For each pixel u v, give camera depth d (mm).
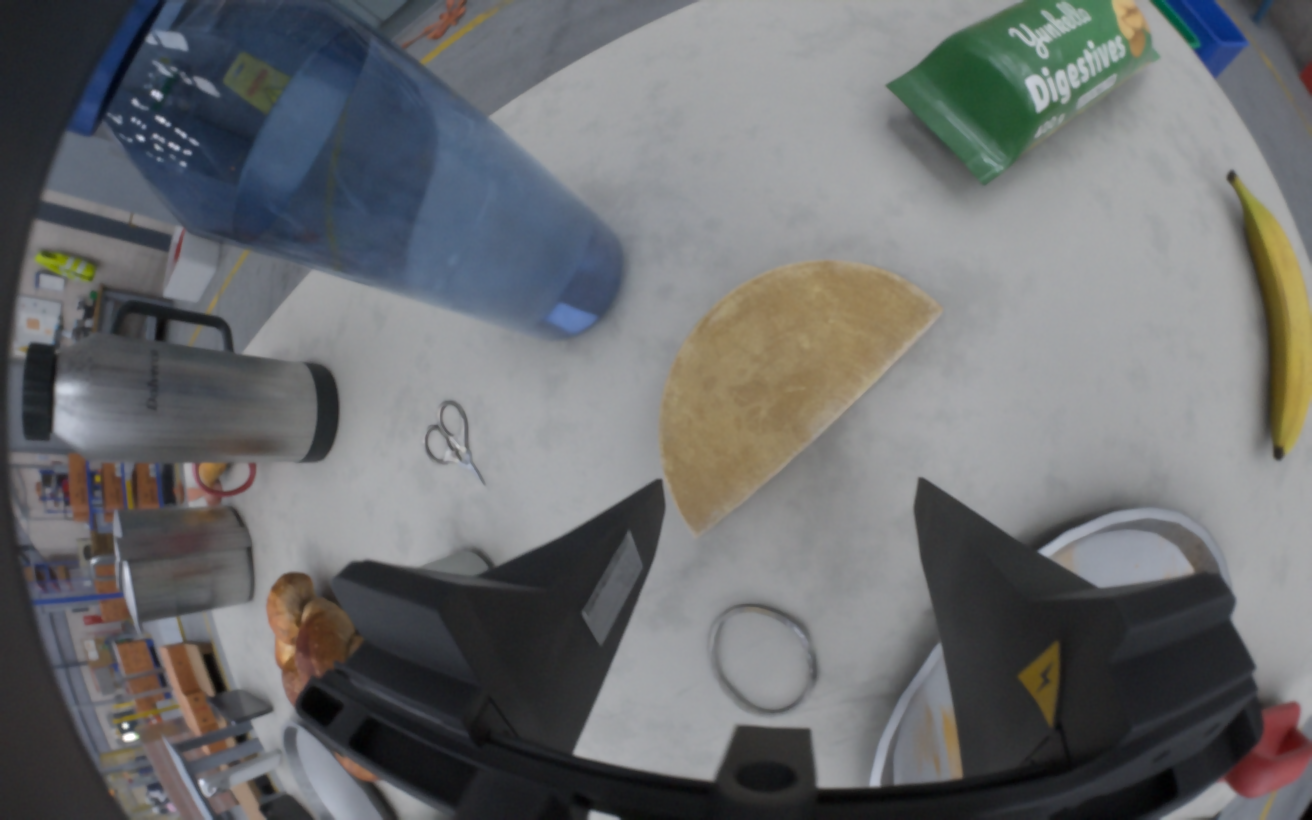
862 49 195
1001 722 51
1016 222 166
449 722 55
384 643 66
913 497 180
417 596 57
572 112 256
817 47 204
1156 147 125
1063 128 152
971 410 173
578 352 240
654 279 228
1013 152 138
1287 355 70
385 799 293
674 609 213
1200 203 114
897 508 182
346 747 53
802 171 205
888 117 190
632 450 226
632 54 245
